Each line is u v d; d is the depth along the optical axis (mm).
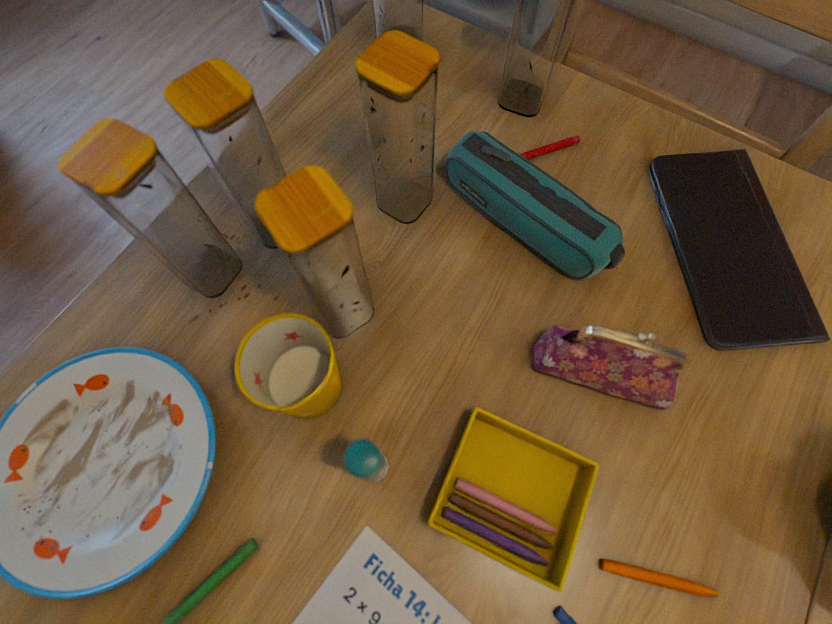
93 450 406
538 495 393
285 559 379
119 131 321
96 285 472
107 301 465
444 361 440
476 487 388
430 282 471
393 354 443
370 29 608
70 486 395
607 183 515
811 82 1558
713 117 652
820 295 463
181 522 374
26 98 1566
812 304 447
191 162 1461
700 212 487
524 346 445
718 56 1619
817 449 409
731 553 379
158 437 410
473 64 584
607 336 355
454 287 469
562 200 443
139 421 415
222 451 411
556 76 575
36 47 1657
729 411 421
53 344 449
